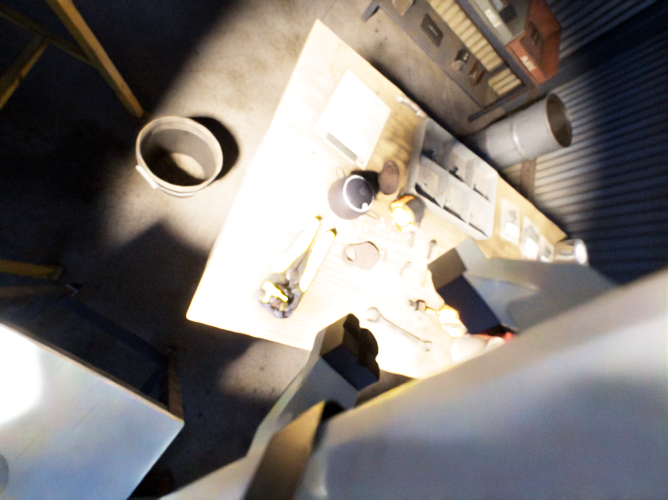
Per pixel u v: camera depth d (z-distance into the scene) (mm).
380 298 664
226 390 1237
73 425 474
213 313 479
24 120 1026
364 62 734
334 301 601
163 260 1178
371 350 93
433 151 821
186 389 1162
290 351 1405
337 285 610
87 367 507
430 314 735
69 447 469
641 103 1919
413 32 1981
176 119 1045
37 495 449
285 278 531
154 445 522
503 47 1856
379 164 716
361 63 728
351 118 682
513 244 996
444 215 784
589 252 1807
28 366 457
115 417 500
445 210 820
